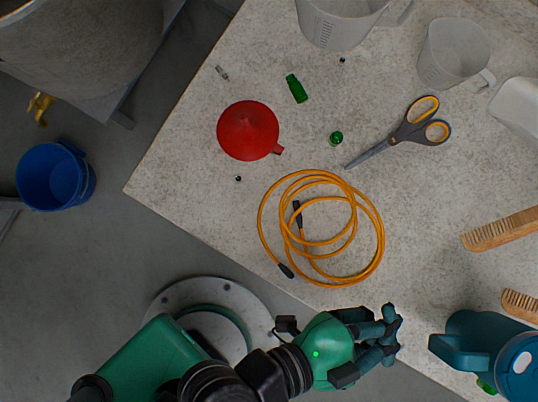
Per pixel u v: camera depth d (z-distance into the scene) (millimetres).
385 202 840
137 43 1281
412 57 847
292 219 825
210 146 843
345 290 836
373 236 838
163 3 1438
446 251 837
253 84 846
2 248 1717
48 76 1161
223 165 842
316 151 842
